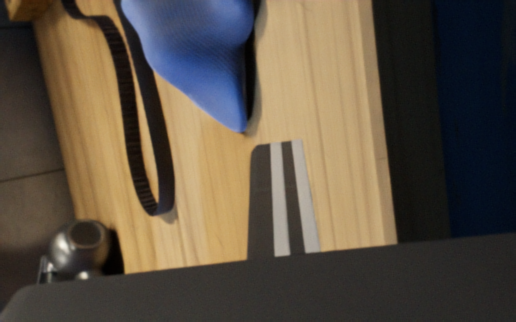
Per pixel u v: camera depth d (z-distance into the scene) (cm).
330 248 20.2
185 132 30.6
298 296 7.3
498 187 22.8
